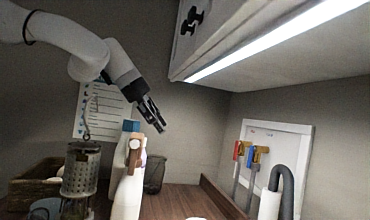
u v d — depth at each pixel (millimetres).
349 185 370
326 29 236
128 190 391
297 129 491
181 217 576
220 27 277
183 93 848
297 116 511
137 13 783
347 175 376
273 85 584
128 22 776
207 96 876
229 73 525
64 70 729
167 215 575
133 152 389
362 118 366
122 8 768
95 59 399
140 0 783
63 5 717
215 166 906
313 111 467
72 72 450
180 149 859
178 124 851
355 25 220
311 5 184
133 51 787
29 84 704
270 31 242
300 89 515
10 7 356
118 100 782
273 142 579
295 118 517
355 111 379
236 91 807
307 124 478
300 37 264
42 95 716
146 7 790
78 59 399
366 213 340
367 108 361
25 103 704
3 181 702
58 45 362
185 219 568
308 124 475
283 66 396
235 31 277
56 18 367
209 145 892
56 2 711
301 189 455
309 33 250
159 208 610
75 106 746
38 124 718
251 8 218
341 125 400
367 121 358
